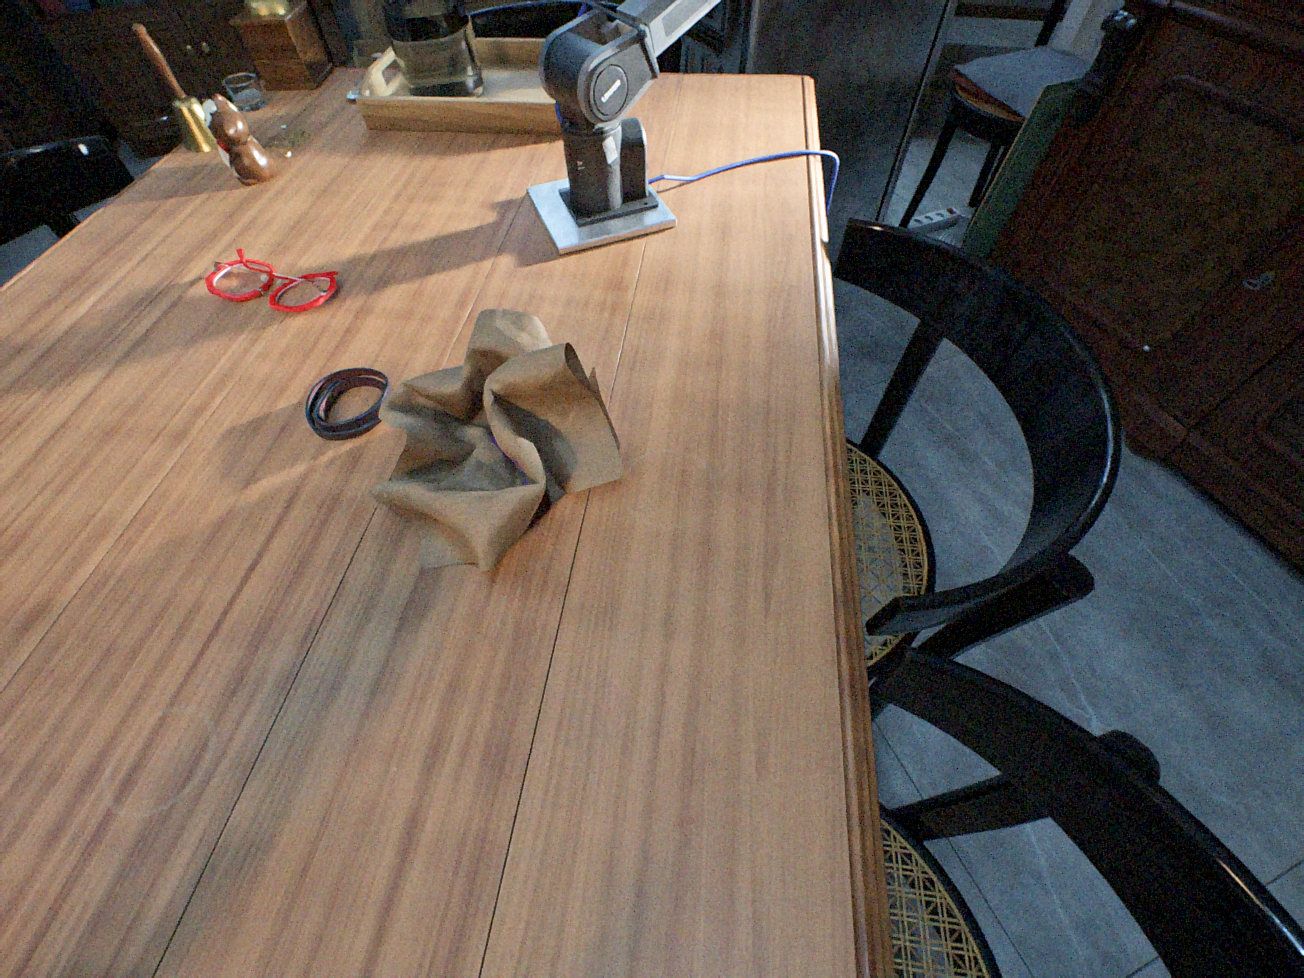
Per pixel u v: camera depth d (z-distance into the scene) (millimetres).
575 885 291
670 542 405
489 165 729
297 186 712
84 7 2027
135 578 400
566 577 391
